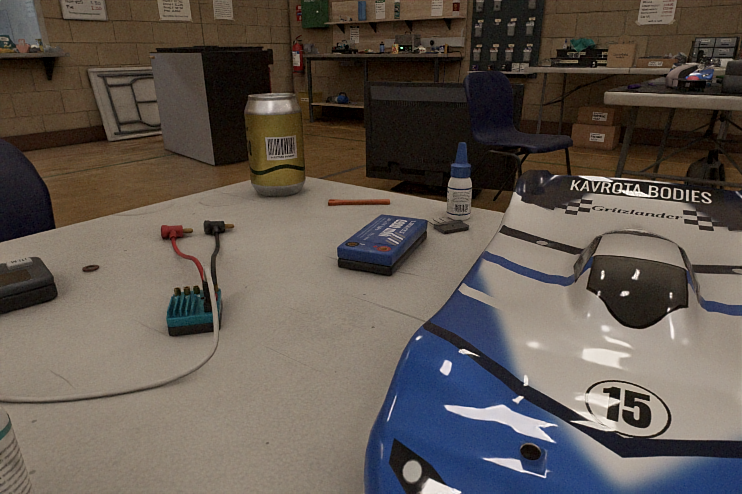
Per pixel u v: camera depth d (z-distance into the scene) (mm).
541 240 323
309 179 685
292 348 297
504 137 2797
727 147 4605
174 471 210
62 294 366
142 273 399
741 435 169
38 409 248
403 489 173
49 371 277
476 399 191
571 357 210
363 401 251
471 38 5743
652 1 4639
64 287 377
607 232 288
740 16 4302
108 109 5468
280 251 440
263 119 565
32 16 6009
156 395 257
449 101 3124
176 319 306
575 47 4906
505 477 167
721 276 270
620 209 369
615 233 280
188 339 307
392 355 289
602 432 175
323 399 253
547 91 5435
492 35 5590
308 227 499
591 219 356
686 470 161
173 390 261
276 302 351
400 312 336
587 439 174
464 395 193
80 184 3731
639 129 4993
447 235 474
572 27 5107
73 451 222
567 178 417
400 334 310
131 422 239
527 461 170
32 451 222
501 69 5640
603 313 226
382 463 180
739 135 4527
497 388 194
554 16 5177
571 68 4459
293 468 211
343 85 7073
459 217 511
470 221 512
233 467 212
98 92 5387
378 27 6438
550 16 5200
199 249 447
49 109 5124
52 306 349
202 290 341
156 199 3330
